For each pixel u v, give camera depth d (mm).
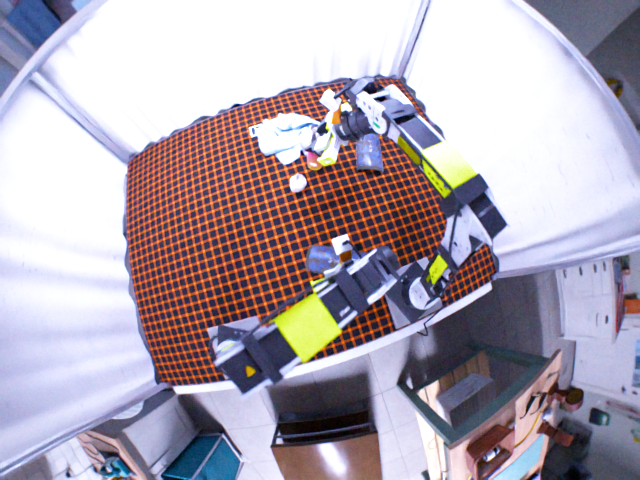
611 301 631
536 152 407
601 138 155
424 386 1189
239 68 660
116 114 552
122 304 598
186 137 807
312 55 693
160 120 720
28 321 161
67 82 250
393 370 1399
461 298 692
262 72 707
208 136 806
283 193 757
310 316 311
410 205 756
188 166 779
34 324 178
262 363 252
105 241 586
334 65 789
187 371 629
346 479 829
